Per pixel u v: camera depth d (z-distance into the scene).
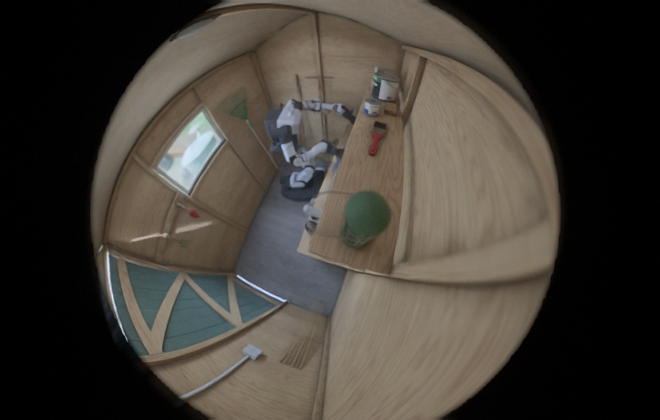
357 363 0.273
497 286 0.055
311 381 0.387
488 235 0.093
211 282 1.102
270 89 1.302
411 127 0.490
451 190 0.197
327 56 0.815
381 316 0.320
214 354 0.305
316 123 1.734
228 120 1.076
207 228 1.254
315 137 1.995
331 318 1.439
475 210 0.127
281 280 1.766
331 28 0.492
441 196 0.231
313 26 0.470
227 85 0.809
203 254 1.228
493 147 0.083
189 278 0.839
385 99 0.587
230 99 0.951
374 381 0.147
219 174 1.254
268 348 0.588
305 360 0.581
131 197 0.322
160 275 0.530
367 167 0.439
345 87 1.129
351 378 0.233
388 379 0.121
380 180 0.419
